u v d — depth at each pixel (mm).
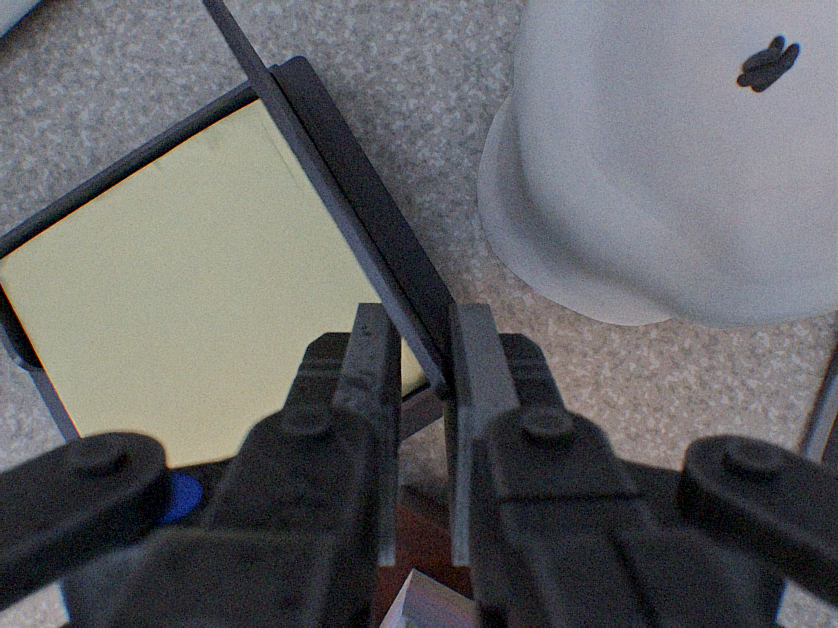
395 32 160
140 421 144
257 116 148
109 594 54
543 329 155
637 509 51
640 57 88
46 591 156
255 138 147
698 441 61
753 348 153
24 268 146
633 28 87
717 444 61
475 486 67
